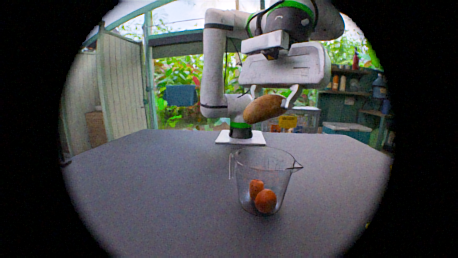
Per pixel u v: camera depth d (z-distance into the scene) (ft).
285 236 0.873
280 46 0.741
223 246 0.821
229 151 2.289
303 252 0.752
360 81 6.693
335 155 2.090
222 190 1.358
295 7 0.799
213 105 2.448
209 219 1.027
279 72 0.923
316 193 1.275
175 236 0.878
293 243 0.819
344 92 6.245
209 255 0.764
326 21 0.991
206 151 2.292
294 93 0.862
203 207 1.144
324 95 7.205
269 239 0.859
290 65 0.871
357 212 0.990
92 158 1.963
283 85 0.999
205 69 2.265
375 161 1.815
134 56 7.576
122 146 2.491
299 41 0.900
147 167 1.773
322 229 0.895
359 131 5.777
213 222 1.001
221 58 2.213
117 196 1.217
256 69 1.071
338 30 1.055
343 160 1.914
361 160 1.881
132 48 7.346
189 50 7.982
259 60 1.063
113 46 6.111
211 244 0.833
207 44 2.081
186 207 1.140
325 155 2.102
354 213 0.986
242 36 2.191
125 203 1.140
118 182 1.429
